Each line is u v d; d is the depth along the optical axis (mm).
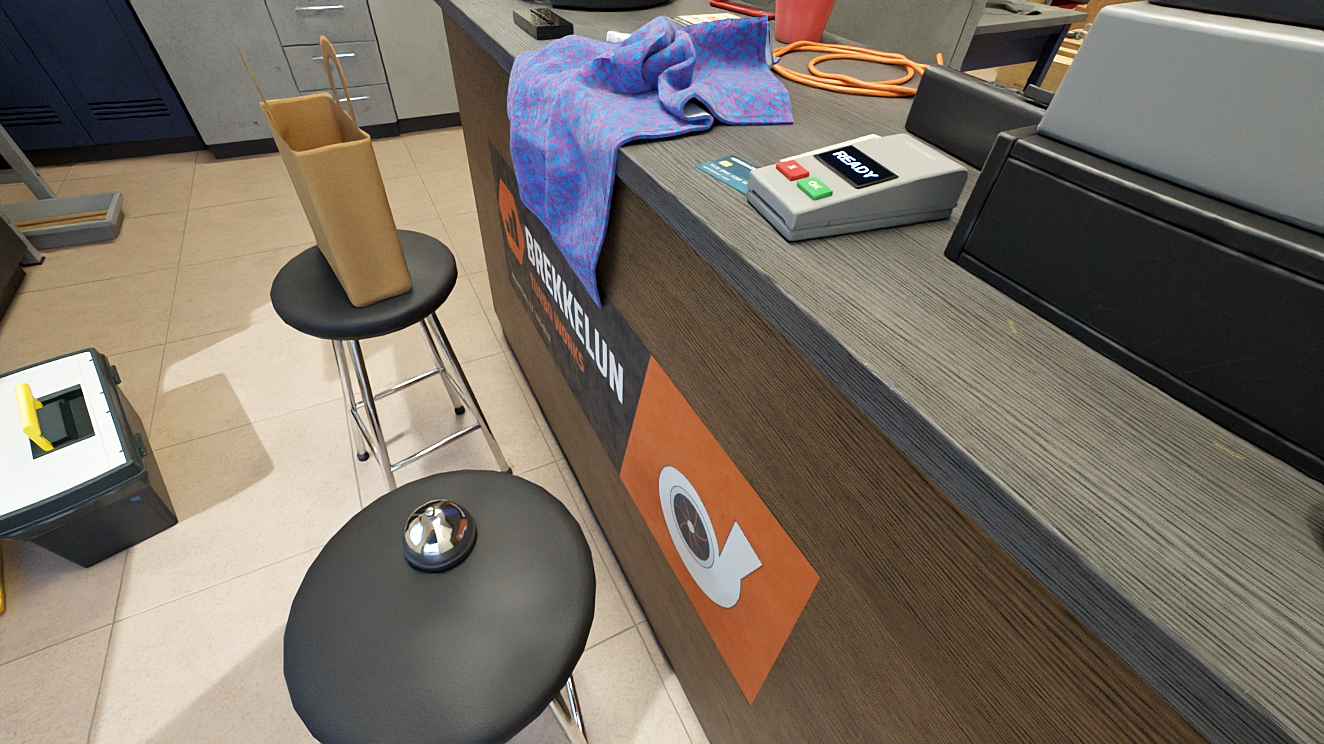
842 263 440
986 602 337
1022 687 331
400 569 636
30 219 2256
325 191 838
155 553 1282
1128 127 340
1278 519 281
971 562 338
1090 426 322
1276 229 293
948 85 598
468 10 1041
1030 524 280
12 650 1130
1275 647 235
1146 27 322
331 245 892
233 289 2024
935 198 479
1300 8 290
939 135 622
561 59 760
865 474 404
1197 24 305
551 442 1570
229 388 1667
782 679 634
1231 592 251
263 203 2498
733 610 707
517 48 862
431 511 622
